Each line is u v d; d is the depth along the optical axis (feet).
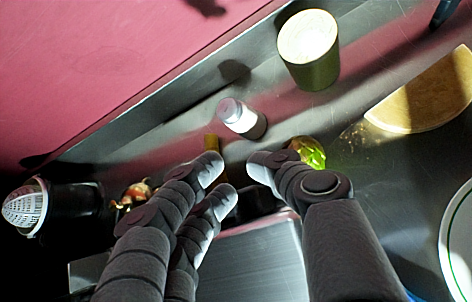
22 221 1.539
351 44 1.253
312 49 0.992
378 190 1.090
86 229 1.983
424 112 0.986
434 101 0.973
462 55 0.954
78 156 1.864
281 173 0.444
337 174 0.368
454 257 0.895
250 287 0.878
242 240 0.922
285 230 0.854
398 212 1.042
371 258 0.237
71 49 1.063
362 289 0.208
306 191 0.353
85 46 1.071
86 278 1.580
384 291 0.206
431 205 0.995
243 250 0.913
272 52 1.402
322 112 1.263
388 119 1.042
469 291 0.865
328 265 0.242
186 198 0.446
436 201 0.990
